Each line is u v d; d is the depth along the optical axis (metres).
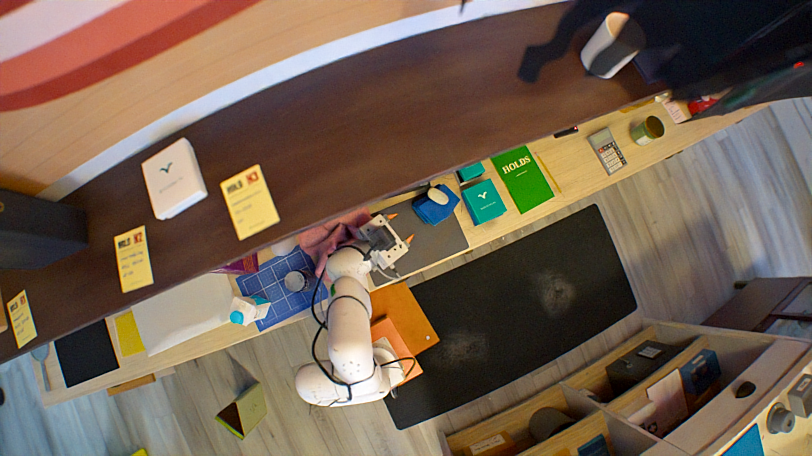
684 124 0.990
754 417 0.650
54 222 0.384
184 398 1.661
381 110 0.497
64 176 0.435
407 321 1.735
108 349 0.847
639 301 1.761
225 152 0.486
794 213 1.863
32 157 0.327
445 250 0.909
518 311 1.754
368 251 0.654
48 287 0.447
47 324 0.436
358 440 1.640
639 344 1.613
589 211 1.848
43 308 0.441
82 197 0.475
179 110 0.455
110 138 0.388
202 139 0.490
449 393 1.681
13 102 0.245
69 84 0.273
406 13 0.425
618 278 1.781
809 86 0.345
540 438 1.364
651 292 1.770
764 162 1.933
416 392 1.684
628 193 1.873
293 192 0.476
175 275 0.455
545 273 1.788
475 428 1.553
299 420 1.655
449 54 0.515
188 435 1.622
